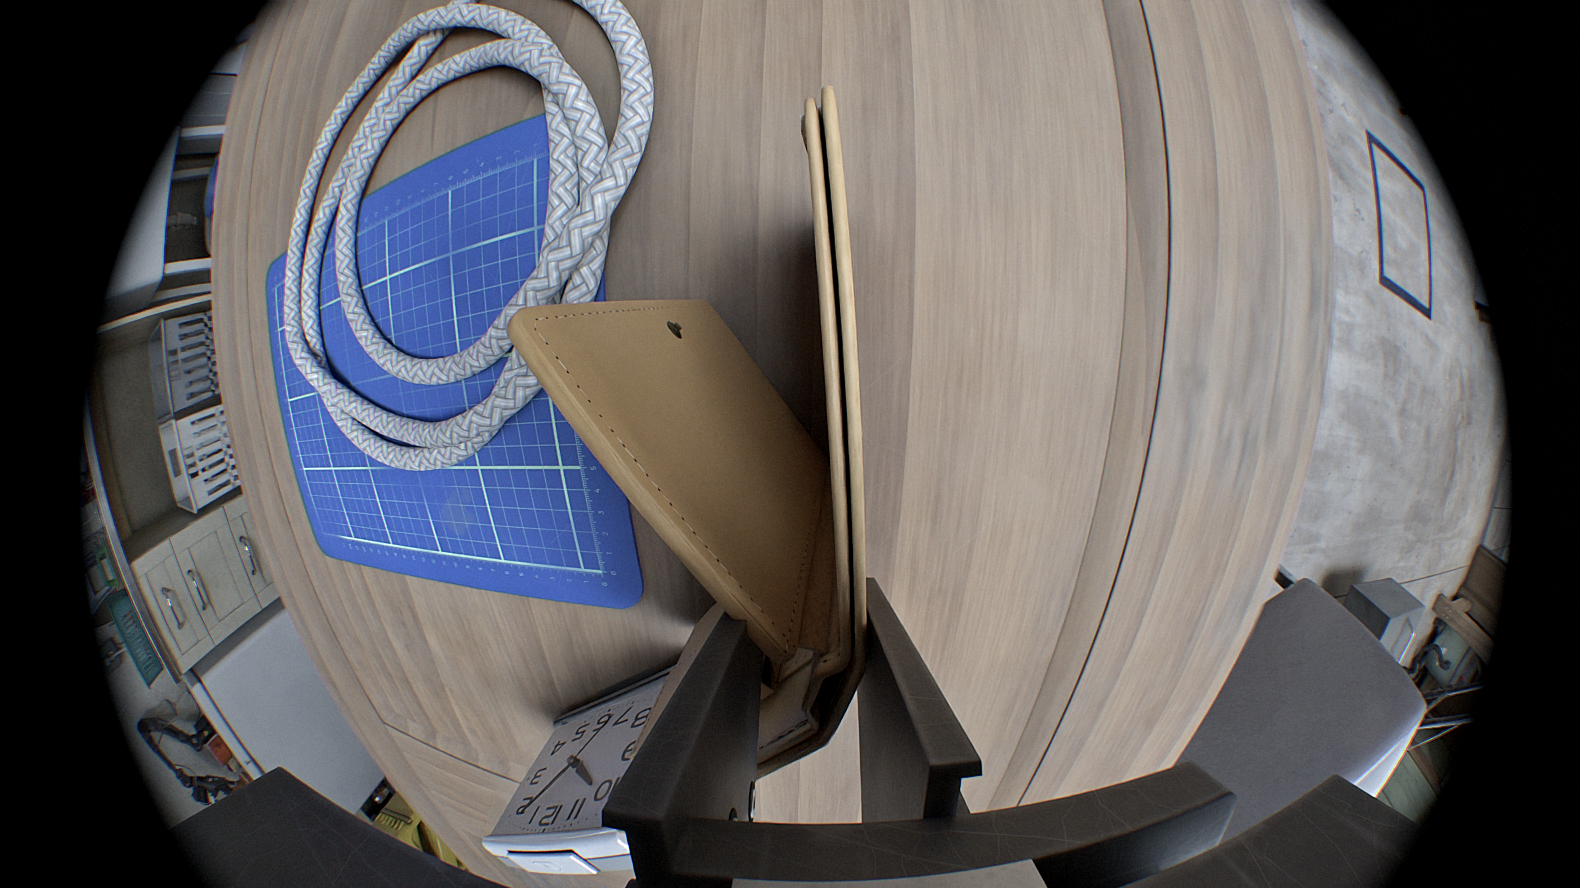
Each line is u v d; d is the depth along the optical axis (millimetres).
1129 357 148
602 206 132
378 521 221
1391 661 314
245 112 109
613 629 222
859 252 150
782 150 140
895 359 162
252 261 162
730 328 165
